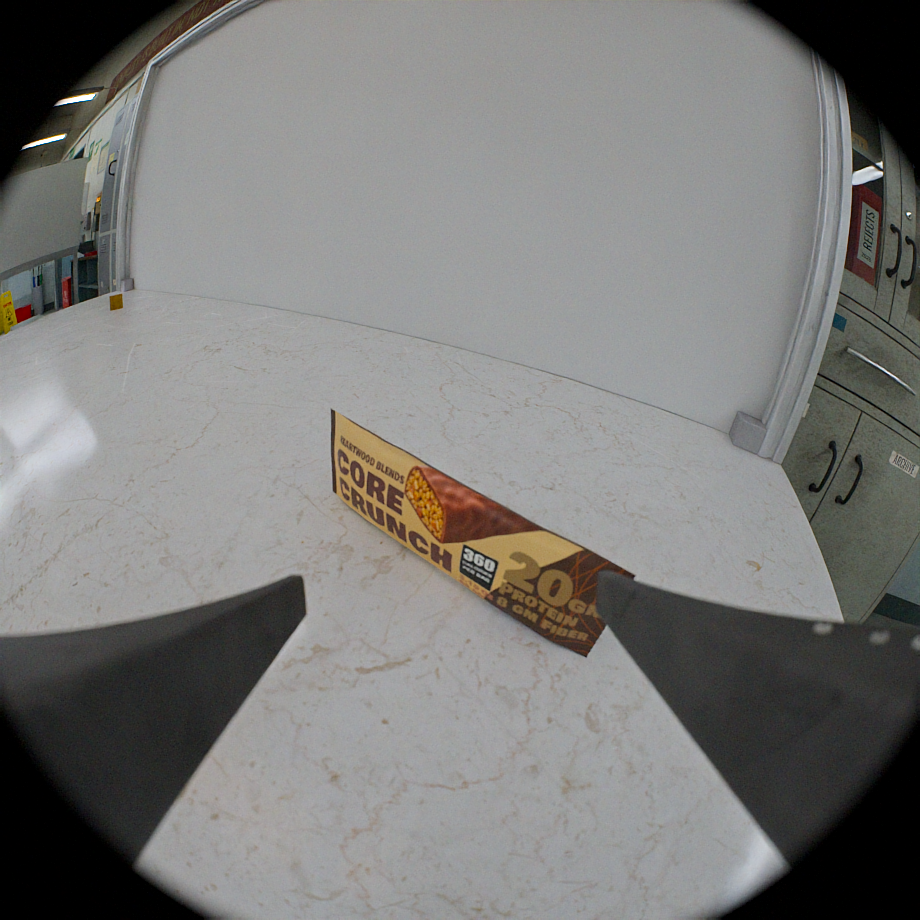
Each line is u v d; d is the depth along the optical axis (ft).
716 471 1.254
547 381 1.728
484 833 0.345
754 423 1.422
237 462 0.929
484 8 1.095
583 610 0.568
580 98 1.226
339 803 0.356
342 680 0.521
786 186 1.026
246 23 1.398
